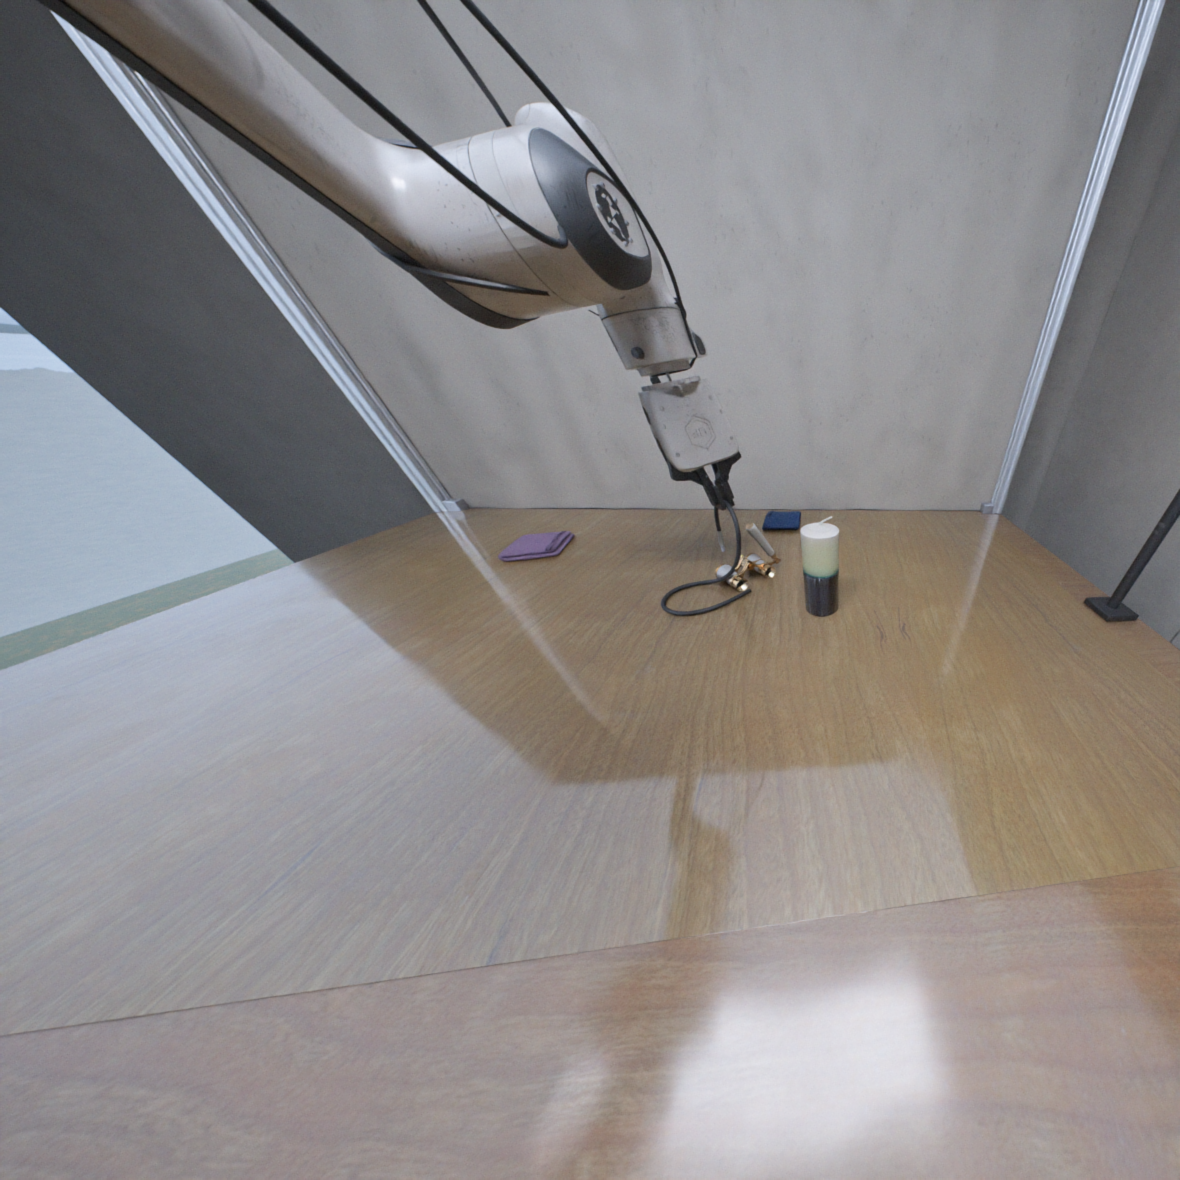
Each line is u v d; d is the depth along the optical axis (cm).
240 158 50.6
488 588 54.6
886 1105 17.6
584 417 75.0
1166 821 29.6
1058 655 47.3
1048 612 56.1
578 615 49.9
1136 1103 18.0
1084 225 62.9
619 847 26.2
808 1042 19.1
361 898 23.1
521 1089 17.5
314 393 81.0
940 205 61.5
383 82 48.0
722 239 60.9
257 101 17.2
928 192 60.4
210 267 67.7
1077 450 96.7
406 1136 16.3
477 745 32.5
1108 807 30.4
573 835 26.7
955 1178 16.1
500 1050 18.5
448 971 20.6
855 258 64.4
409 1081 17.6
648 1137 16.6
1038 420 100.5
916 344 73.8
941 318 71.4
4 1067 17.4
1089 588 64.0
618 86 50.3
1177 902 25.2
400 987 20.1
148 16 14.3
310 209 54.1
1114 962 22.4
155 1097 16.9
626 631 47.4
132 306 69.8
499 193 22.9
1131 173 71.7
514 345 66.7
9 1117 16.3
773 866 25.6
